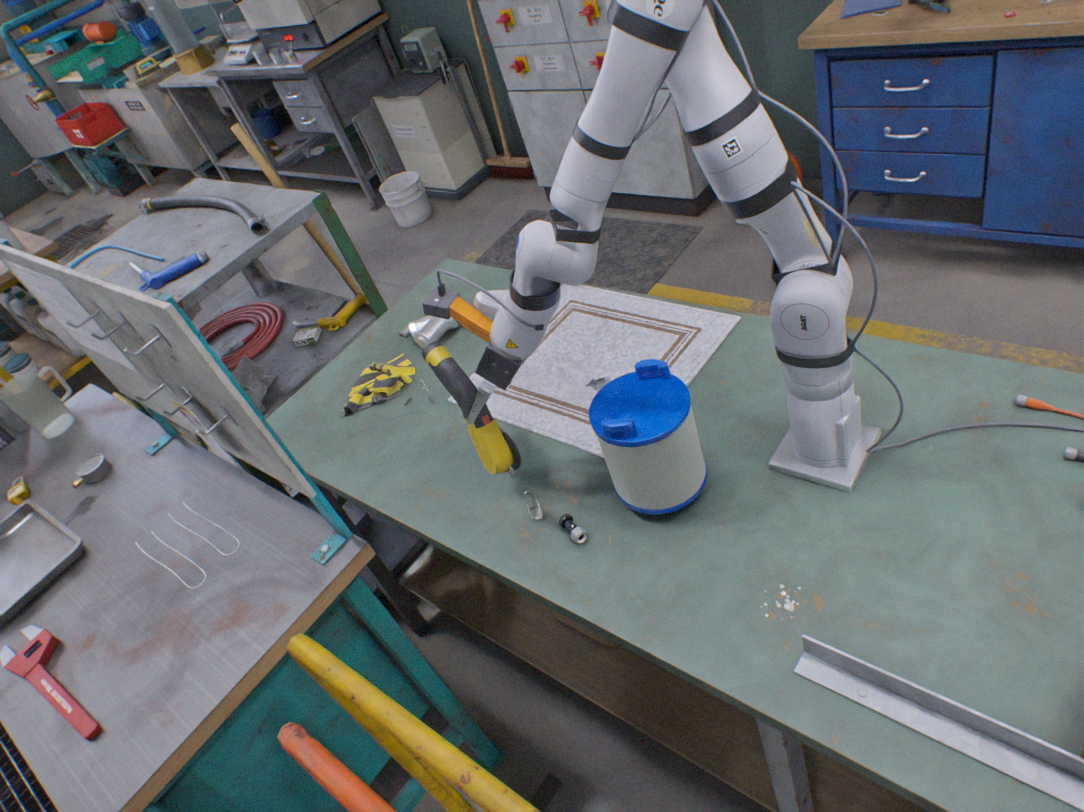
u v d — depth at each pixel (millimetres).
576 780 1803
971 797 812
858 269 2822
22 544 1665
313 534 1412
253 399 1810
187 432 3413
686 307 1554
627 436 1077
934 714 876
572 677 1755
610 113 847
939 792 824
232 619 1320
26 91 6010
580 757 1839
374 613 1453
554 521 1258
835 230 2788
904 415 1198
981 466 1092
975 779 822
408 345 1775
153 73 5117
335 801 1562
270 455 1232
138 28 5177
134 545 1549
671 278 3139
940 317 2522
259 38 4396
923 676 913
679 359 1446
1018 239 2413
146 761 1163
